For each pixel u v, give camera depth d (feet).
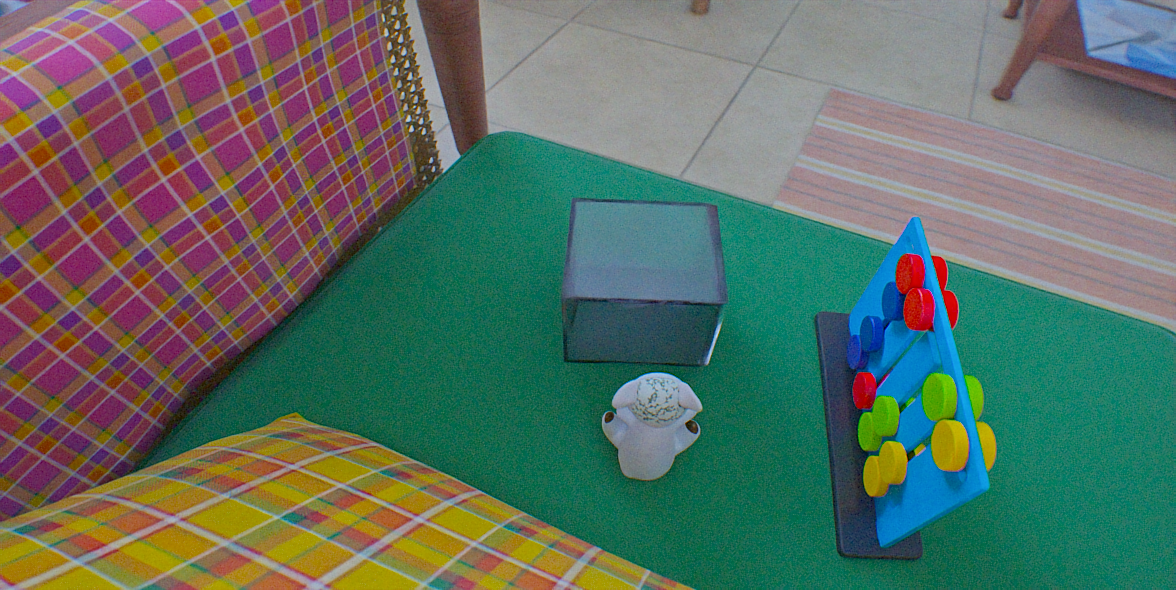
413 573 0.658
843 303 1.400
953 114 4.078
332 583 0.606
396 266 1.454
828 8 5.012
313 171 1.224
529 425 1.167
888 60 4.504
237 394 1.219
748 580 0.986
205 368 1.158
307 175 1.212
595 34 4.606
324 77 1.155
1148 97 4.346
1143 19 4.328
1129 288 3.077
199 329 1.099
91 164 0.820
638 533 1.036
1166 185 3.652
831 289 1.429
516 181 1.665
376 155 1.377
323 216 1.295
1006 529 1.051
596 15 4.799
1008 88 4.134
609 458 1.128
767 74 4.318
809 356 1.293
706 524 1.050
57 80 0.739
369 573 0.638
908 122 3.978
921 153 3.767
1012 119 4.068
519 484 1.089
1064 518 1.067
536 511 1.056
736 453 1.141
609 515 1.056
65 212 0.808
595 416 1.184
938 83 4.324
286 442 0.907
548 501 1.069
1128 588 0.984
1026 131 3.983
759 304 1.386
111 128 0.826
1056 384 1.271
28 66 0.727
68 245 0.826
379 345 1.290
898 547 1.008
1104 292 3.056
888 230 3.313
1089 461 1.149
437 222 1.557
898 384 1.045
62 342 0.854
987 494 1.095
